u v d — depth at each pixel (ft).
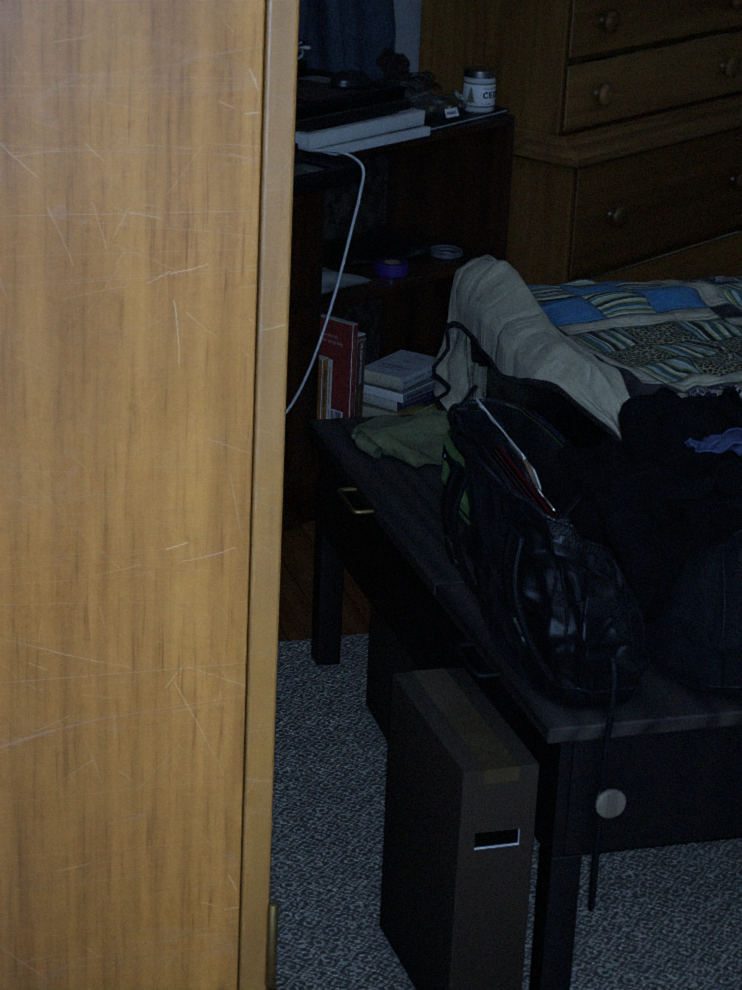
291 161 4.225
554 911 10.136
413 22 17.678
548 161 16.313
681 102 17.505
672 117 17.322
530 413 12.186
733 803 10.198
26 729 4.476
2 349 4.192
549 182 16.454
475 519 10.422
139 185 4.154
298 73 15.659
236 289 4.276
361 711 13.201
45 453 4.286
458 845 9.844
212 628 4.510
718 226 18.027
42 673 4.443
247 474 4.414
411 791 10.425
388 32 16.783
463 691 10.442
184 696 4.546
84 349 4.235
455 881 9.911
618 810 9.934
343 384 16.336
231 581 4.485
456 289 14.011
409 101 15.607
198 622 4.497
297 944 10.880
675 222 17.511
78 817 4.576
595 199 16.571
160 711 4.543
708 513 9.673
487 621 10.632
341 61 16.232
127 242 4.186
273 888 11.345
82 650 4.449
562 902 10.130
